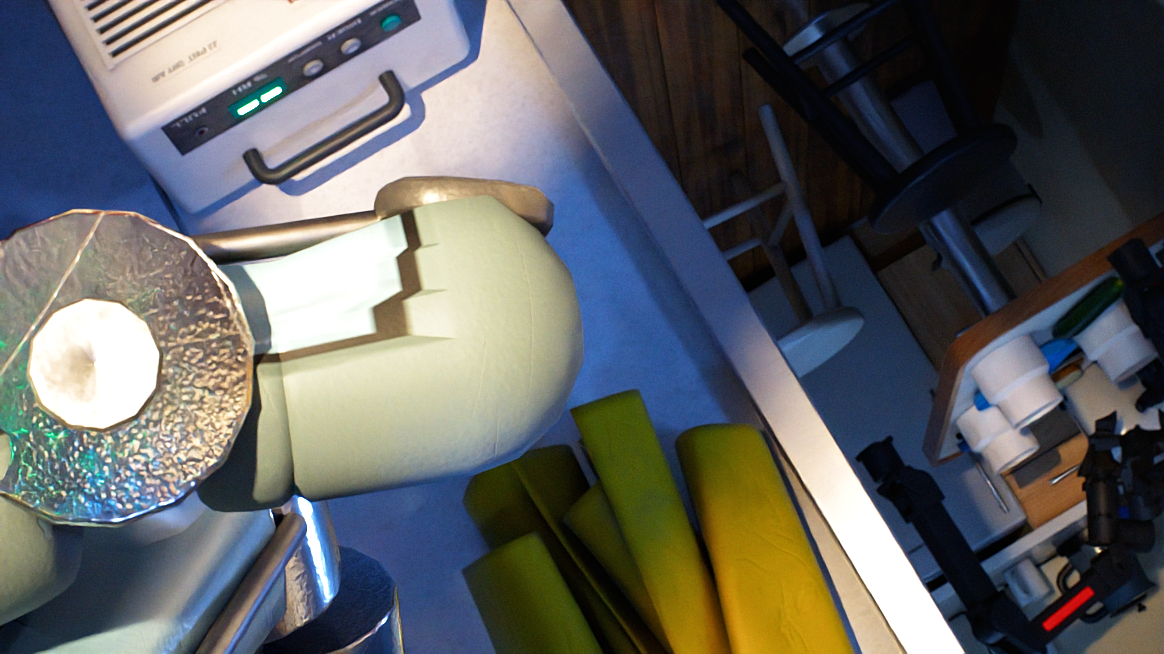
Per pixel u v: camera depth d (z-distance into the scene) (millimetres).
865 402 5289
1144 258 3475
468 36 2279
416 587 2138
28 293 127
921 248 5413
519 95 2256
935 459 4337
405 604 2134
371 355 130
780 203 5045
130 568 149
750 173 4741
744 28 3790
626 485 1959
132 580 148
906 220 3879
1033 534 5166
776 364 2132
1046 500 5223
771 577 1972
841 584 2096
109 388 127
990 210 4621
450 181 136
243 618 153
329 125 2189
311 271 134
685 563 1955
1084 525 5396
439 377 131
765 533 1994
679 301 2184
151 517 128
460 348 131
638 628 1975
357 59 2093
